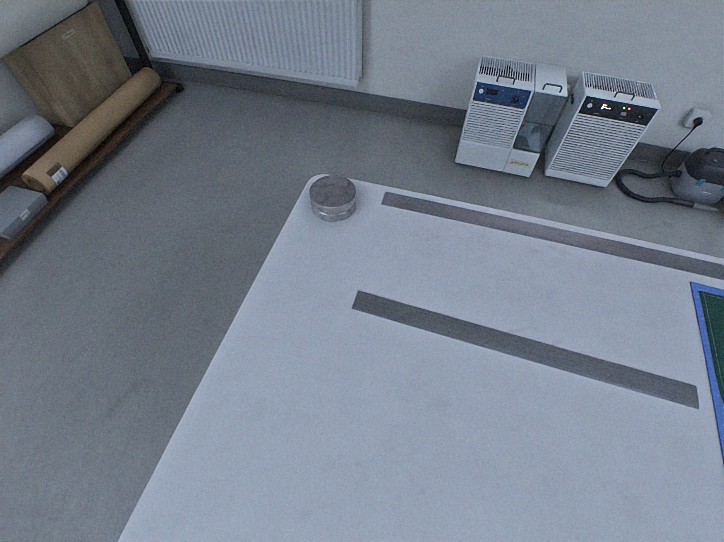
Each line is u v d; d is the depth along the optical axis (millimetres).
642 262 763
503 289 725
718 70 1659
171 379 1380
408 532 505
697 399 602
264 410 596
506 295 718
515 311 698
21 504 1144
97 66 2164
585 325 682
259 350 653
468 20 1807
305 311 696
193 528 505
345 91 2287
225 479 540
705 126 1864
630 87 1669
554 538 500
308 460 555
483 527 508
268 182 1970
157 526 506
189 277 1633
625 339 667
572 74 1863
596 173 1900
